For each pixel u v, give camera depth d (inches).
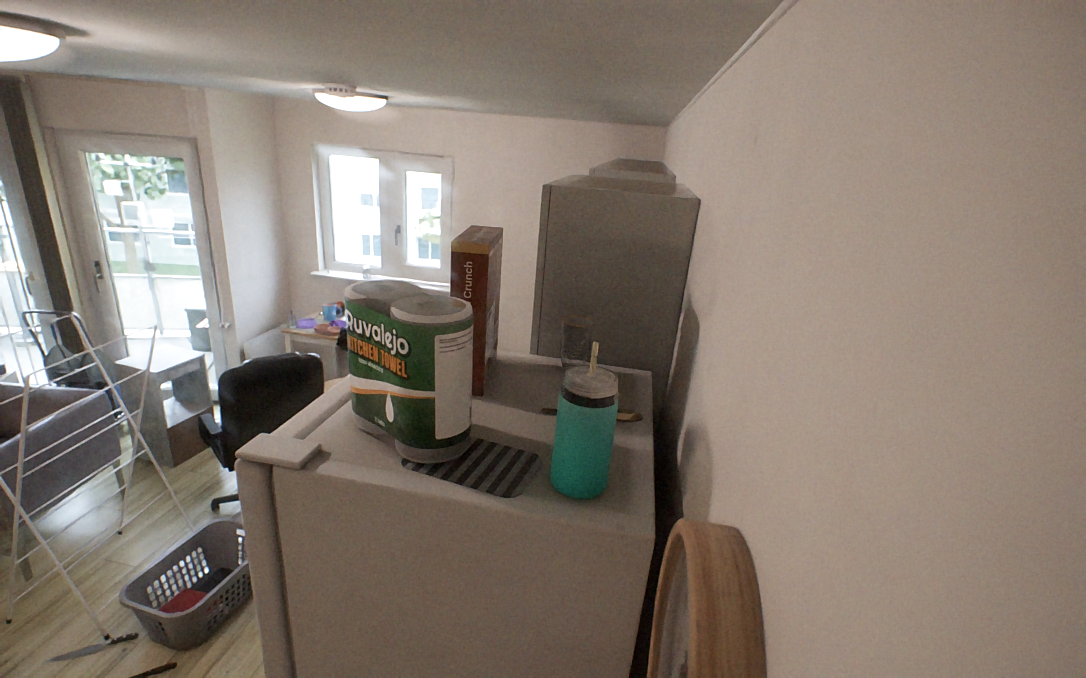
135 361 136.54
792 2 19.92
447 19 29.30
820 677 10.32
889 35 11.25
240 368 104.92
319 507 30.16
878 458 9.28
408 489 28.81
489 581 29.73
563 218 44.60
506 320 177.00
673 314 45.64
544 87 63.31
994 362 6.75
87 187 147.65
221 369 171.40
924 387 8.20
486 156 160.43
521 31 30.91
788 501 13.39
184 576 109.09
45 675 88.22
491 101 98.50
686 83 48.42
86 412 114.81
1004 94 7.28
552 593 29.20
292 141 169.69
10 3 35.91
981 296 7.17
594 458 28.13
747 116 26.68
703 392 28.36
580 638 29.93
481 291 36.82
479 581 29.86
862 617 9.08
